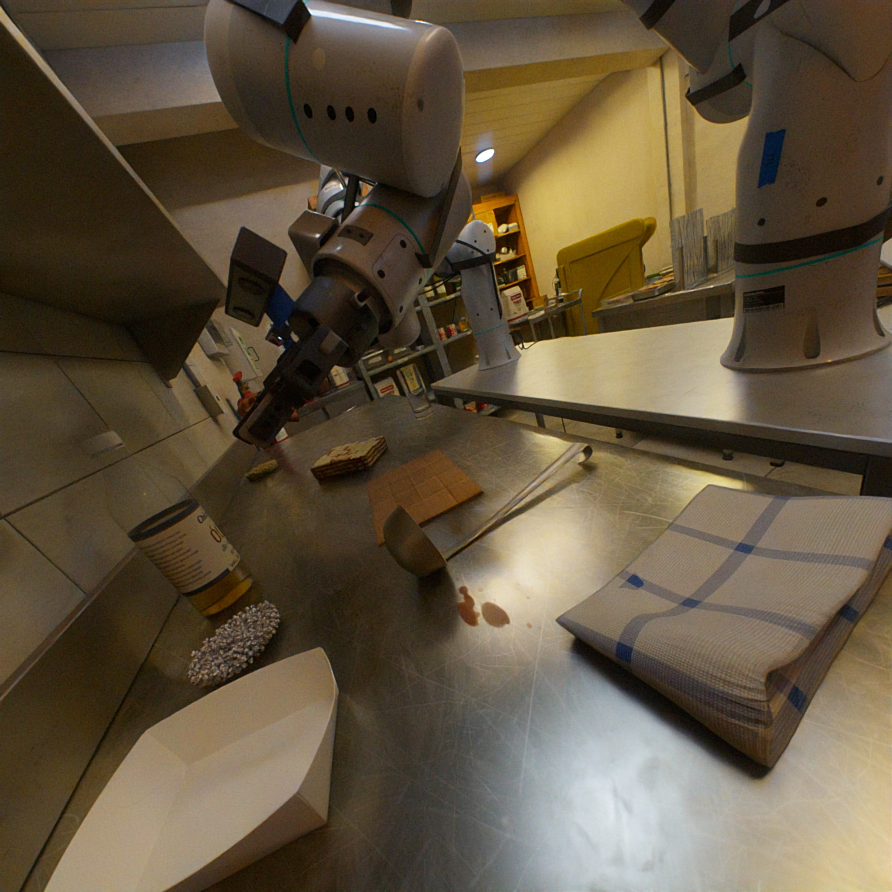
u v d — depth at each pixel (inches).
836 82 11.77
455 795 7.36
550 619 10.33
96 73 63.50
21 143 11.58
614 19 106.92
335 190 26.13
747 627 7.09
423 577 14.08
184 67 68.30
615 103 145.19
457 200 13.47
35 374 19.34
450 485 20.41
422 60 8.67
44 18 56.03
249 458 50.28
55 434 18.51
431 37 8.66
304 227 11.63
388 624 12.43
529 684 8.87
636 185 152.70
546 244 211.47
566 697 8.30
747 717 5.92
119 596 16.05
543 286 229.93
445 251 14.16
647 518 12.67
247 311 11.41
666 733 7.06
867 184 12.71
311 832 7.66
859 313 14.50
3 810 9.07
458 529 16.30
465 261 37.68
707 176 130.12
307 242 11.62
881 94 11.67
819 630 6.69
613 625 8.30
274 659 12.85
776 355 16.15
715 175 127.99
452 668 10.02
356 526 20.28
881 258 49.16
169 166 87.41
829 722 6.40
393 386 110.43
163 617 18.04
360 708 9.90
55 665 12.01
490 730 8.23
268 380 12.07
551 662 9.17
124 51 64.39
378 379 116.76
